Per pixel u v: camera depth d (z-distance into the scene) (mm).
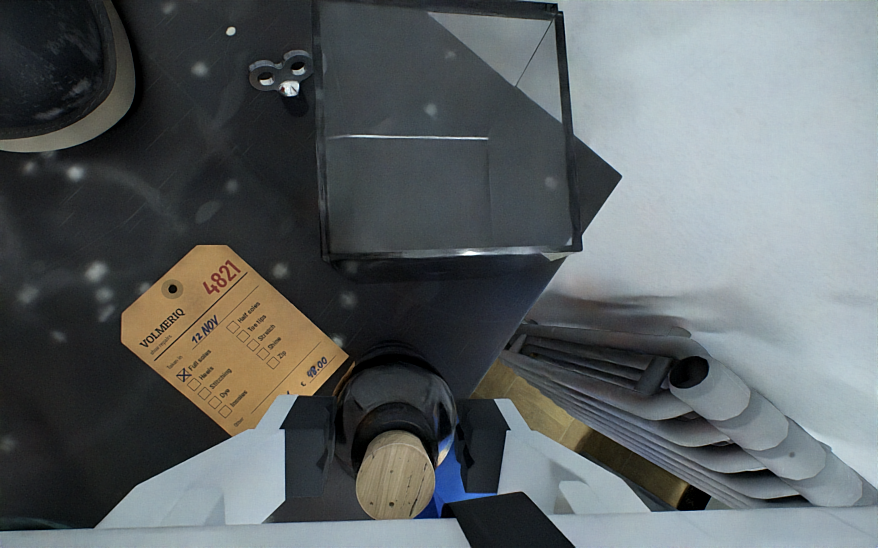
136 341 146
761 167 206
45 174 146
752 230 246
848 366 301
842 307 253
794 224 223
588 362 601
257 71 132
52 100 127
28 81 119
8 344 140
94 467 142
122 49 142
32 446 139
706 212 258
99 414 144
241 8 163
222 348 152
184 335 150
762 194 219
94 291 146
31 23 116
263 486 67
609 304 504
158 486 52
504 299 173
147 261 150
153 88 155
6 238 143
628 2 178
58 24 123
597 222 355
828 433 419
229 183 157
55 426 141
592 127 259
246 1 163
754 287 292
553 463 66
